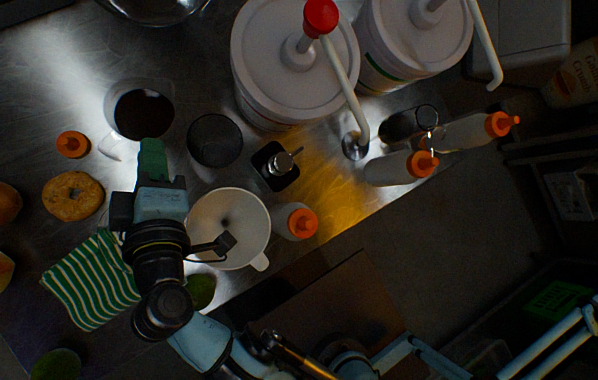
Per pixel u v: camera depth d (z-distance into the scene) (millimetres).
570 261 1815
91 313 559
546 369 594
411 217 1821
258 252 451
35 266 569
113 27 609
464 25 602
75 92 590
